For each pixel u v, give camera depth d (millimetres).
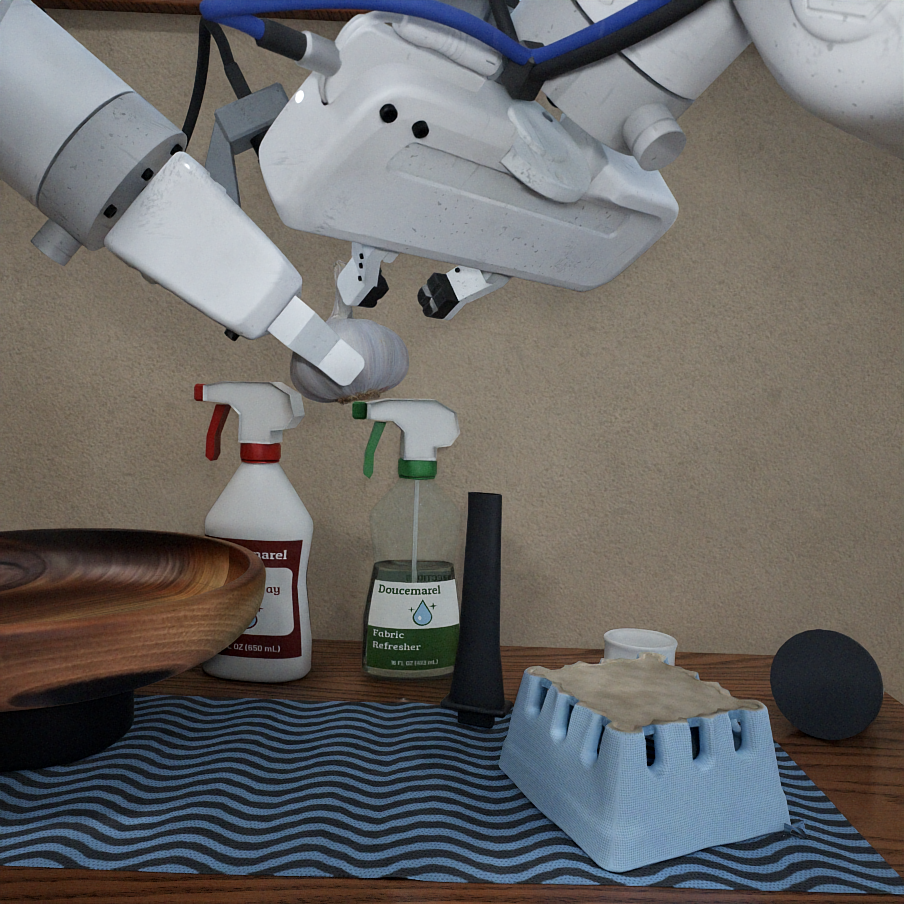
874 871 456
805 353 822
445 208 340
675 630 846
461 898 420
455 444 827
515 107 343
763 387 824
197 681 699
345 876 433
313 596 840
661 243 811
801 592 844
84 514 831
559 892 428
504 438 827
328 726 617
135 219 332
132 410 822
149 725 607
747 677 761
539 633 846
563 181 342
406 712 643
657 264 813
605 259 420
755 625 847
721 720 486
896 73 213
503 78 299
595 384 823
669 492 833
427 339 817
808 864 461
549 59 282
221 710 639
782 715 674
